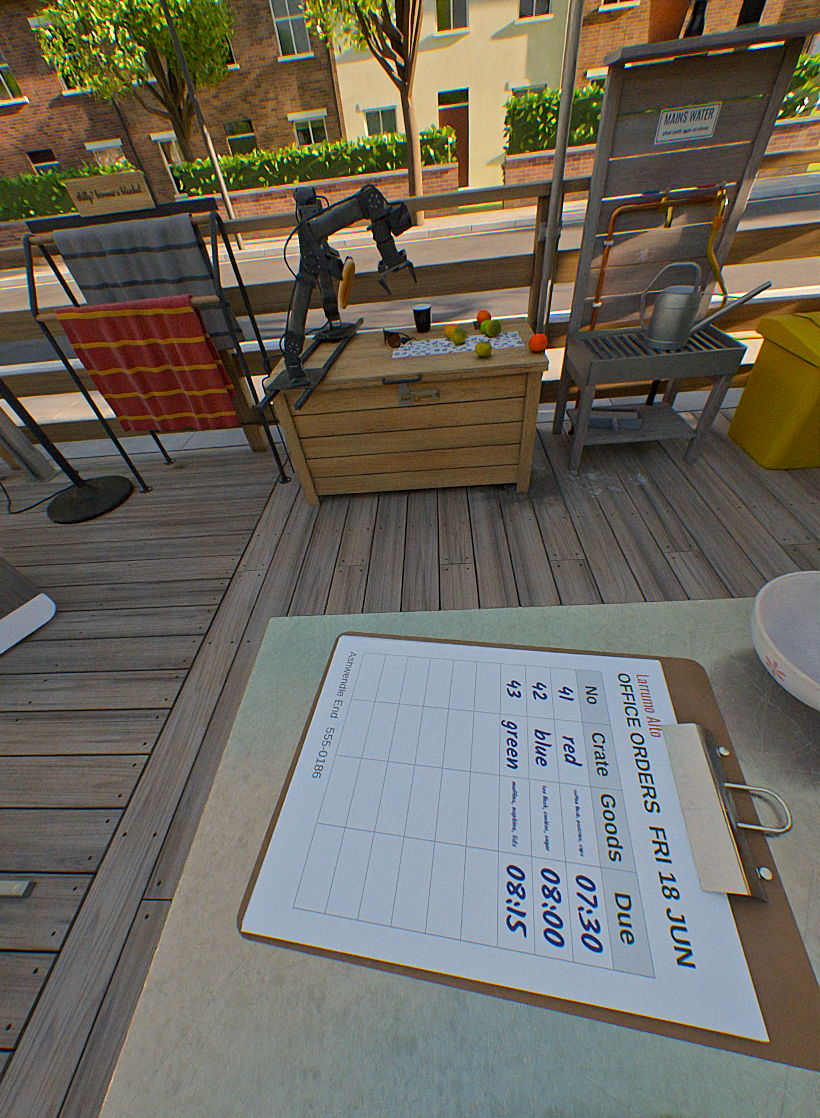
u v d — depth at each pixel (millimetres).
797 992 209
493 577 1597
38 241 1696
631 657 349
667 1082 195
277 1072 209
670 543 1636
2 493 2436
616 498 1865
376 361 1680
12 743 1296
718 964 218
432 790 290
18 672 1491
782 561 1518
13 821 1131
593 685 333
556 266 1834
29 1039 833
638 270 1769
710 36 1226
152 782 1170
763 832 257
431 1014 218
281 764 317
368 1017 219
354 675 361
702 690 324
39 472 2474
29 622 1576
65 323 1719
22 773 1224
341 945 237
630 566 1572
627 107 1435
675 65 1366
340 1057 210
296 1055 212
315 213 1341
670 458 2052
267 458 2430
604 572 1562
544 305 1861
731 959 219
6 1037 838
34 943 940
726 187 1575
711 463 1983
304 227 1231
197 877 271
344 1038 215
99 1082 784
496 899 245
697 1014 206
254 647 1470
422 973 227
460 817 277
